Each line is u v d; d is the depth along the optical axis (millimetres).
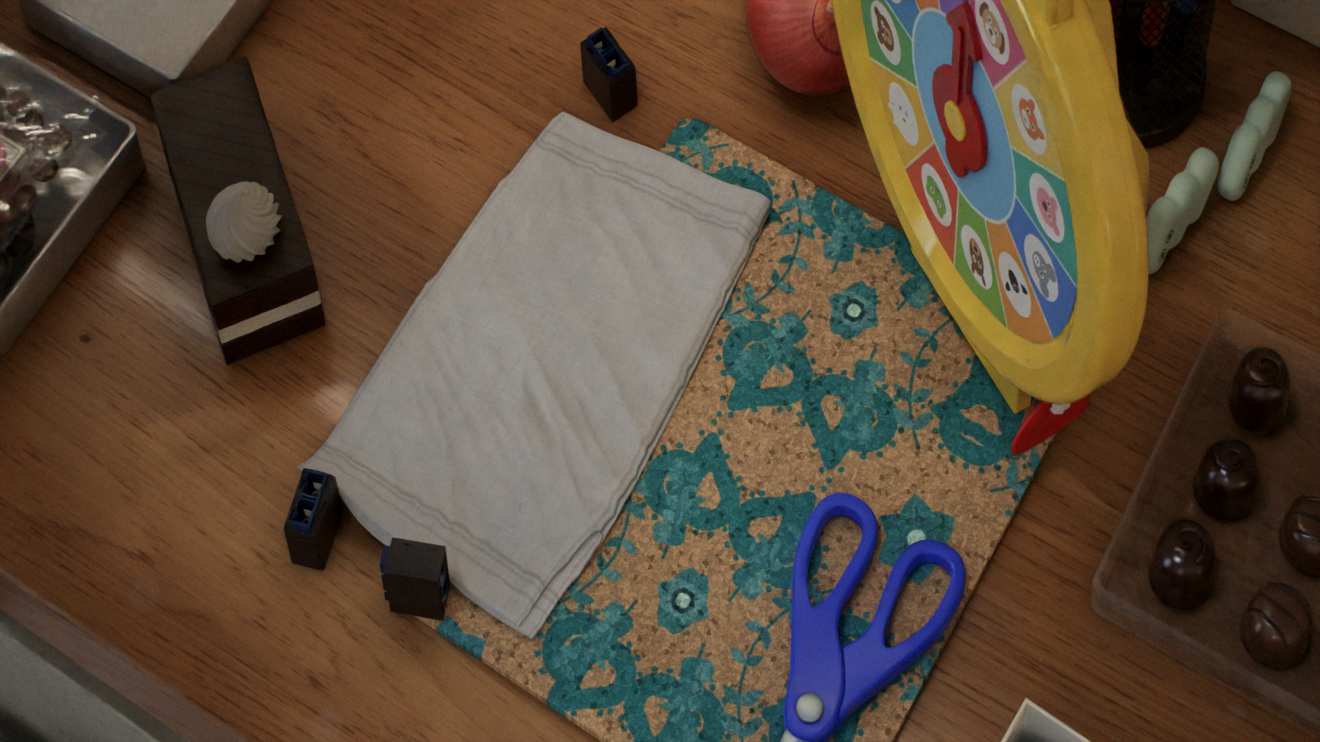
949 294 1197
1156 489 1194
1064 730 1100
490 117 1320
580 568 1177
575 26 1348
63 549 1204
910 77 1161
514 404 1221
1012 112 1071
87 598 1190
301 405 1238
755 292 1253
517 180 1293
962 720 1140
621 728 1140
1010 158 1090
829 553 1179
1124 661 1151
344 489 1195
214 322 1248
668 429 1216
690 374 1228
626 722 1141
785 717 1126
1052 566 1176
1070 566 1176
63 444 1233
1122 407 1217
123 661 1176
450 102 1326
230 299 1220
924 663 1149
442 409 1226
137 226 1295
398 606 1168
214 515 1209
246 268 1227
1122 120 1019
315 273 1232
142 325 1265
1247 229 1265
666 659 1156
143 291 1275
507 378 1229
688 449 1210
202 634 1178
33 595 1193
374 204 1296
